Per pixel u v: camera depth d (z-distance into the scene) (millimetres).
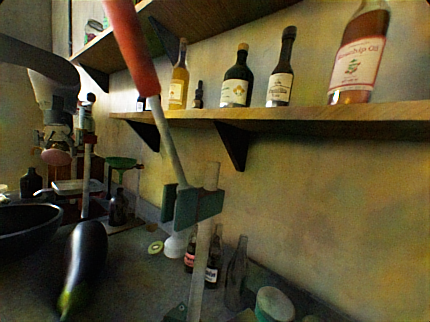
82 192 764
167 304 428
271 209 480
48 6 2125
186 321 349
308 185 421
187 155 689
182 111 409
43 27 2120
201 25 549
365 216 357
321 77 402
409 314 323
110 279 479
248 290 502
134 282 478
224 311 429
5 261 449
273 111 274
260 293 400
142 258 575
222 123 388
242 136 476
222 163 583
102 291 442
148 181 870
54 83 548
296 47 435
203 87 633
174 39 620
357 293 368
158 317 396
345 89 270
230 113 325
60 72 544
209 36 598
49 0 2124
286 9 450
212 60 605
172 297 448
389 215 336
